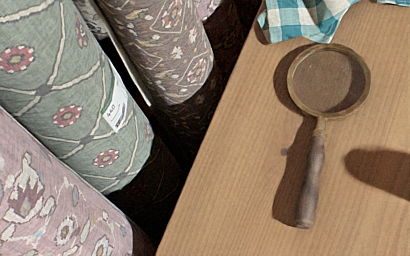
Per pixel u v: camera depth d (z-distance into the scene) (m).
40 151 0.551
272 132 0.785
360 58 0.802
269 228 0.750
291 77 0.793
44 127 0.646
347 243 0.745
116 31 0.711
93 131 0.690
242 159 0.775
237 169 0.771
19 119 0.630
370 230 0.749
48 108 0.612
